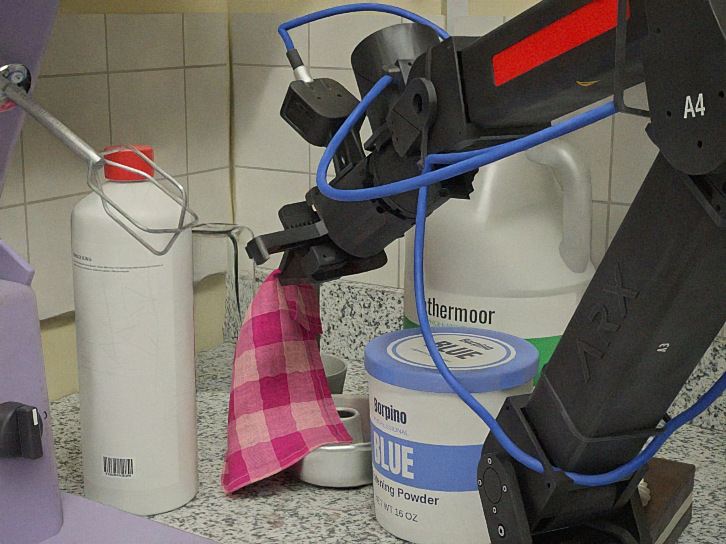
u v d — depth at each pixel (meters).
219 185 1.264
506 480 0.640
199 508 0.873
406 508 0.813
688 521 0.846
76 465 0.953
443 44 0.682
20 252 1.042
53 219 1.069
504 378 0.783
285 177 1.245
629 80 0.590
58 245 1.079
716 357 1.023
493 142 0.708
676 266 0.520
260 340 0.898
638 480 0.644
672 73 0.485
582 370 0.591
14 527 0.743
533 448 0.630
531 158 0.935
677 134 0.485
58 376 1.111
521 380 0.794
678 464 0.849
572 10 0.572
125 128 1.133
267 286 0.904
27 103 0.666
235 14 1.240
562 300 0.916
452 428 0.786
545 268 0.914
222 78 1.246
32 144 1.038
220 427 1.038
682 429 1.039
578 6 0.567
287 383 0.903
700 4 0.466
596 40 0.556
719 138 0.463
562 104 0.631
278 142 1.241
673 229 0.518
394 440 0.806
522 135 0.687
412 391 0.787
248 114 1.255
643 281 0.540
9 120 0.717
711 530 0.842
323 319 1.240
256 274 1.276
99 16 1.087
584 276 0.936
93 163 0.645
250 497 0.893
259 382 0.892
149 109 1.158
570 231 0.924
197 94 1.215
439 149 0.698
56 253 1.078
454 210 0.912
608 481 0.615
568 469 0.619
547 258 0.919
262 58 1.232
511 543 0.641
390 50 0.774
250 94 1.249
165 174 0.620
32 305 0.749
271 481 0.923
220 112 1.250
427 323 0.689
